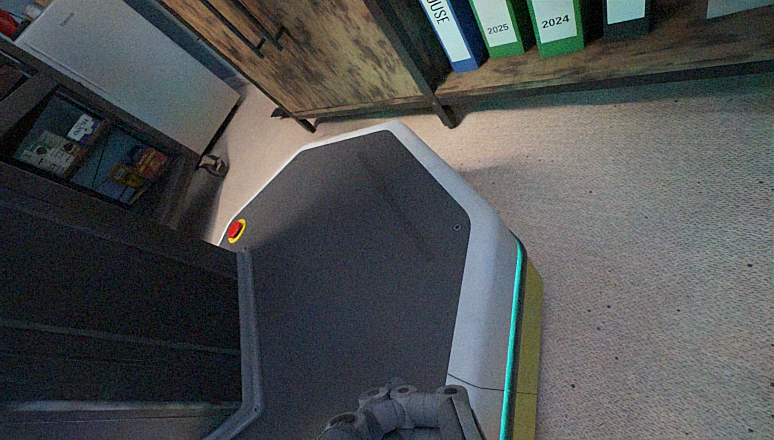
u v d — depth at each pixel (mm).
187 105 1670
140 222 369
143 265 333
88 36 1360
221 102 1788
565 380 383
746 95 408
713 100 428
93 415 230
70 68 1337
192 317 336
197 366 304
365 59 617
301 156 532
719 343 323
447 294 256
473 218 276
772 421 283
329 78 738
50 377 217
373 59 606
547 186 512
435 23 524
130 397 245
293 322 351
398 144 388
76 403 219
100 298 277
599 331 386
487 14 488
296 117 1051
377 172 387
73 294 263
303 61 721
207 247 429
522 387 312
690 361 329
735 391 303
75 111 1728
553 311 425
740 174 375
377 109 772
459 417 132
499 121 636
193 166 1307
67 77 1040
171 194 1148
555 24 439
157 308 312
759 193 358
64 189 323
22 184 293
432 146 720
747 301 325
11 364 207
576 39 446
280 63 774
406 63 573
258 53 698
